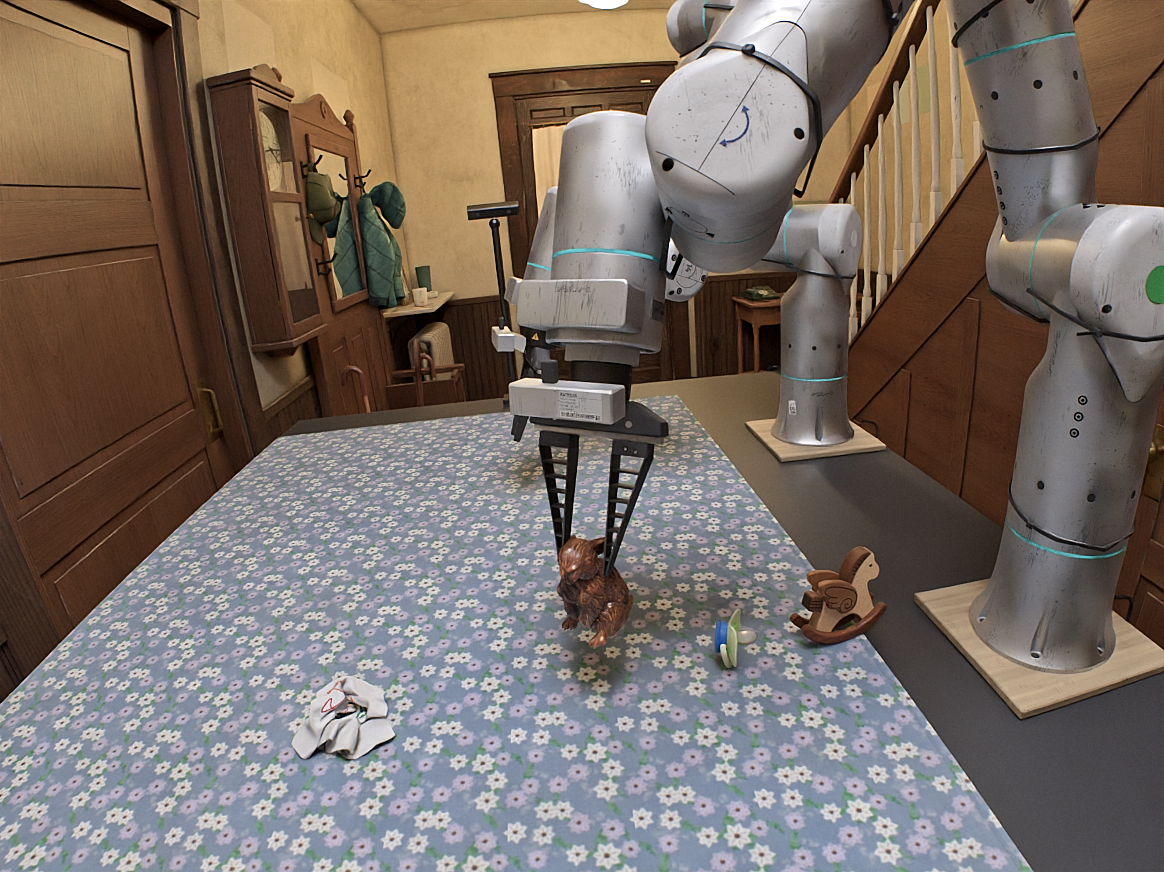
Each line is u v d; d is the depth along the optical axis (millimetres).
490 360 4351
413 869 418
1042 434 494
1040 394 491
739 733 525
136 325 1310
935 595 660
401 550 905
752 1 356
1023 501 526
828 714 532
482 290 4200
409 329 3931
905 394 2156
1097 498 465
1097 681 487
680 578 775
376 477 1192
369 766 519
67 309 1072
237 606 783
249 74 1519
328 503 1090
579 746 530
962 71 2683
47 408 1005
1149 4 914
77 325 1102
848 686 562
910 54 1768
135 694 611
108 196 1206
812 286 1038
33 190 969
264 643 702
